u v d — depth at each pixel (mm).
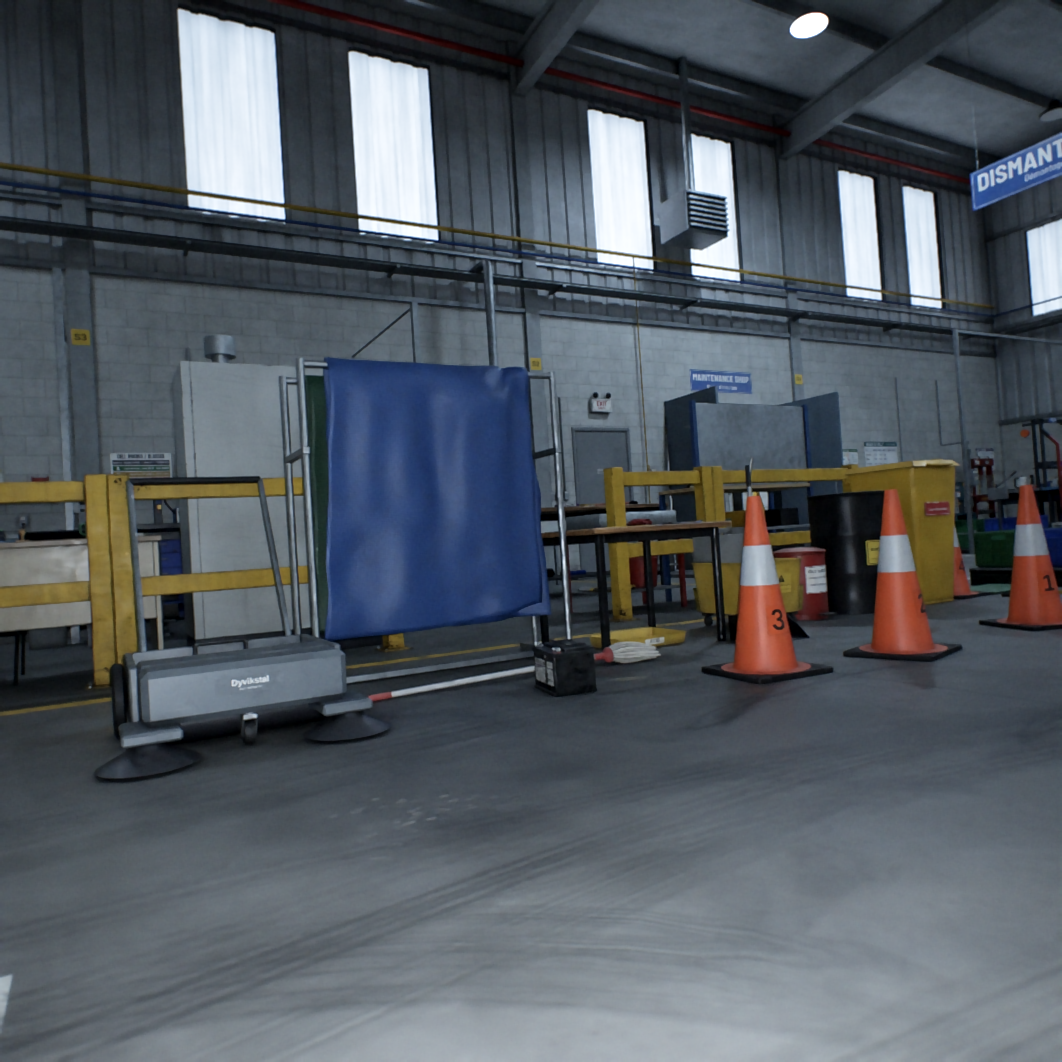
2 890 1447
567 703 2780
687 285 12459
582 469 11355
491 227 10876
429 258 10413
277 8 9624
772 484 6649
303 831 1656
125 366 8611
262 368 4654
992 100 13774
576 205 11533
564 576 3836
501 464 3624
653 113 12260
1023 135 15055
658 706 2638
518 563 3684
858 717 2317
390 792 1886
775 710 2472
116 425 8541
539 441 10979
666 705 2645
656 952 1087
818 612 4756
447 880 1367
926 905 1170
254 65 9546
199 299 9006
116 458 8523
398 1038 933
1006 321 16040
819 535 5049
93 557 3893
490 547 3597
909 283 15084
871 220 14802
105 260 8571
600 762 2024
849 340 14142
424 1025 955
